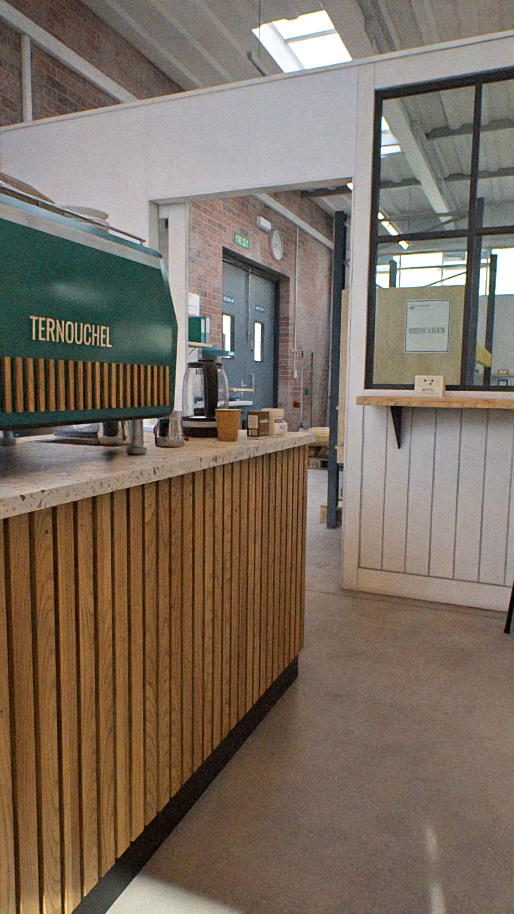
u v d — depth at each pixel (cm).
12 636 96.7
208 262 655.2
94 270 122.4
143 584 130.4
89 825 117.4
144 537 129.1
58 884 110.0
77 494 105.2
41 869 106.5
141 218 358.8
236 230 711.1
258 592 187.2
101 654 117.5
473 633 275.8
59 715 108.4
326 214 1004.9
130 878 135.3
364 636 270.6
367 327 317.5
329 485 471.4
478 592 306.3
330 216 1024.6
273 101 321.9
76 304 115.5
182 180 346.3
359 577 329.2
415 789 168.3
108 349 125.2
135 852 136.6
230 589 170.0
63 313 112.3
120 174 361.3
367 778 172.7
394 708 210.5
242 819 155.7
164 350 144.2
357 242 312.4
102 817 120.9
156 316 140.4
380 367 446.2
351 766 178.0
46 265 109.9
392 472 317.4
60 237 114.7
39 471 117.3
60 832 111.1
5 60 396.1
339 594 324.5
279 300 882.7
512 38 277.0
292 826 153.5
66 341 113.7
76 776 112.8
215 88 332.2
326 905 130.3
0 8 384.0
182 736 149.4
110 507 118.9
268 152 325.6
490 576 303.8
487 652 256.2
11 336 101.7
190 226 617.2
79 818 116.0
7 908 98.9
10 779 97.8
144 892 132.9
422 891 134.3
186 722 150.2
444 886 135.7
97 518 114.0
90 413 122.0
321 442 790.0
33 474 113.4
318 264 983.1
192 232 621.5
